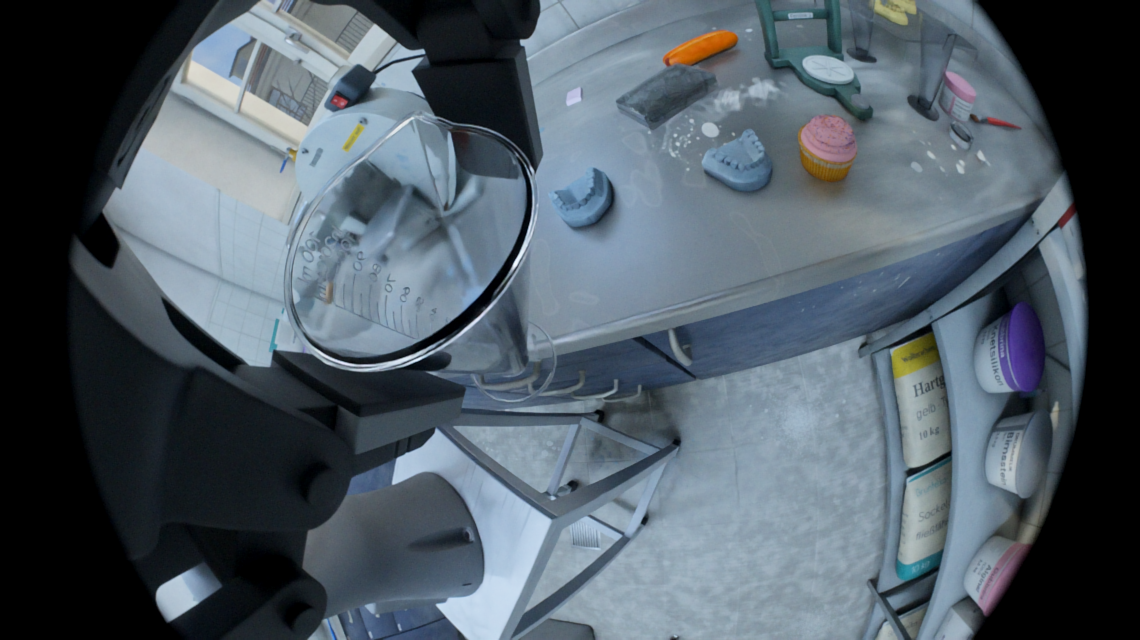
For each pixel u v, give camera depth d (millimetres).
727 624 597
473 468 375
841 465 643
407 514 299
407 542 264
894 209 147
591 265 304
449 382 62
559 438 1251
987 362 151
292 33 293
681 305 241
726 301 224
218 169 437
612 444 1122
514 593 278
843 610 363
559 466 990
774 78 242
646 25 403
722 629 595
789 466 752
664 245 267
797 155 213
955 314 252
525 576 281
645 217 287
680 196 272
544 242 351
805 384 810
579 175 358
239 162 527
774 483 760
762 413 867
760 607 572
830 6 115
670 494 939
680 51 301
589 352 428
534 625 349
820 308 342
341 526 220
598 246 307
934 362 400
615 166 330
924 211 126
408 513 301
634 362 526
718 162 233
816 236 191
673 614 723
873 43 146
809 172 201
